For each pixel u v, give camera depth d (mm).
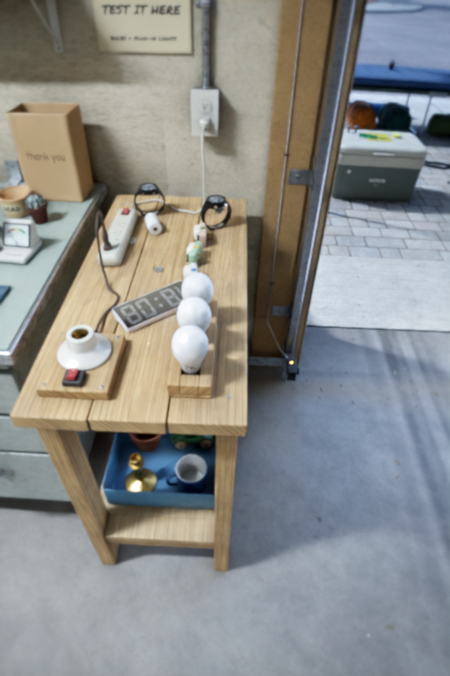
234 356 790
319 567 1217
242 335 832
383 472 1442
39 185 1159
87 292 920
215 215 1181
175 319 862
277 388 1704
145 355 788
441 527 1304
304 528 1300
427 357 1845
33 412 689
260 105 1132
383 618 1120
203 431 695
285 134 1163
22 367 850
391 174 2799
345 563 1225
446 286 2230
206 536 1085
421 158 2723
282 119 1136
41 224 1090
